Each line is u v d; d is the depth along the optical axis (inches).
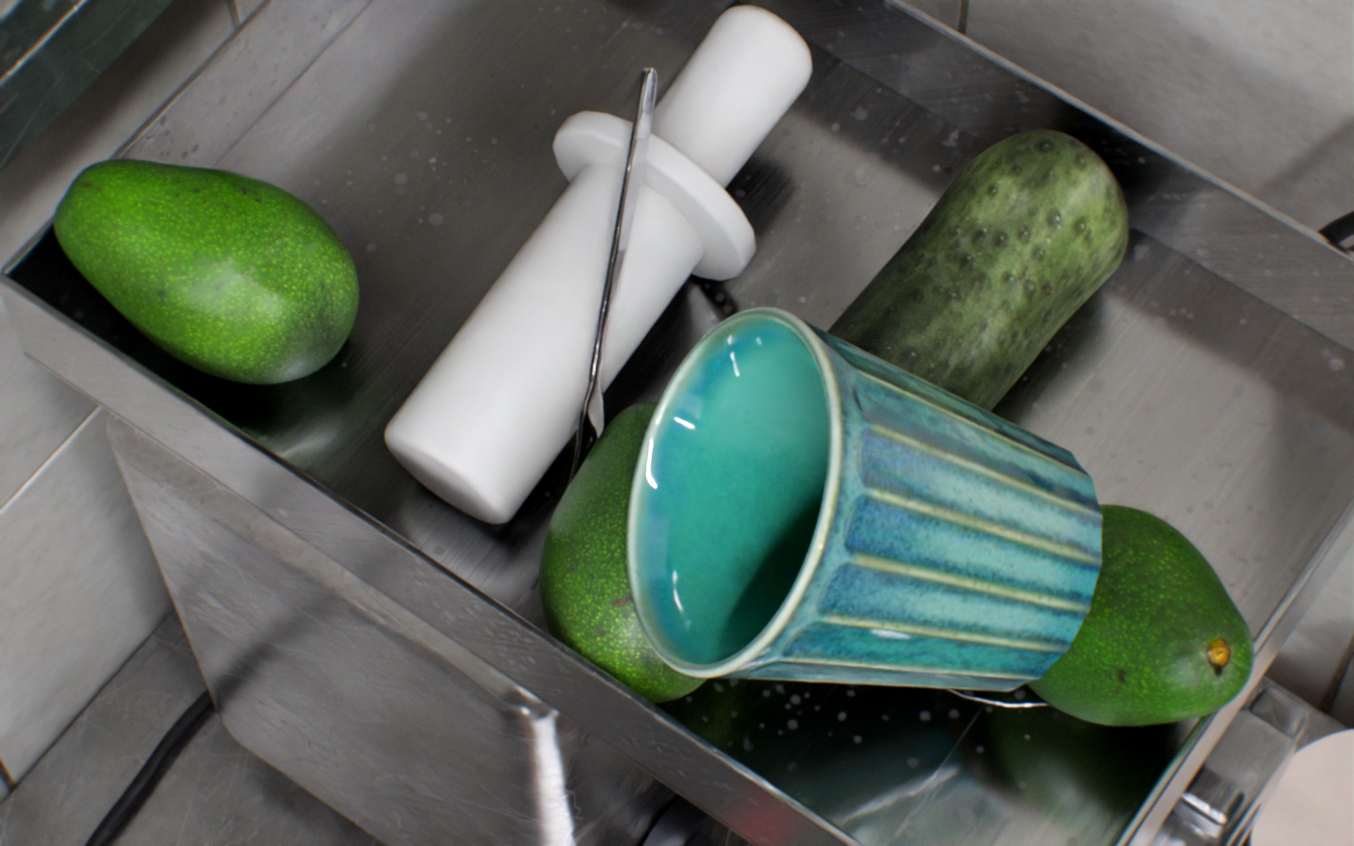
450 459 31.53
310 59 35.95
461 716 35.88
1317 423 33.52
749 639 29.45
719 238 32.79
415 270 34.59
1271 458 33.30
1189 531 32.86
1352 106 35.43
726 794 30.45
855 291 34.42
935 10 39.35
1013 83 34.05
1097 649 29.64
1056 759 31.54
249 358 32.53
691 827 40.96
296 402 33.73
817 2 35.35
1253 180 37.82
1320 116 35.96
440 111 35.70
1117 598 29.60
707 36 33.87
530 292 32.21
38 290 33.39
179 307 32.18
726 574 30.22
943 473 28.25
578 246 32.38
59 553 42.96
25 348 33.92
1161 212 34.19
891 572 27.81
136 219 32.11
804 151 35.38
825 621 27.70
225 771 45.71
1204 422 33.53
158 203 32.17
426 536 32.88
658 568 29.98
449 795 39.09
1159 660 29.15
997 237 32.28
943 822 31.20
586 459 31.77
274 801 45.45
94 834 44.93
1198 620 29.26
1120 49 37.43
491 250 34.72
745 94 33.36
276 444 33.47
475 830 39.63
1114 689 29.63
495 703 34.71
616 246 31.96
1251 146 37.29
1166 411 33.61
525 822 37.85
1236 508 33.00
